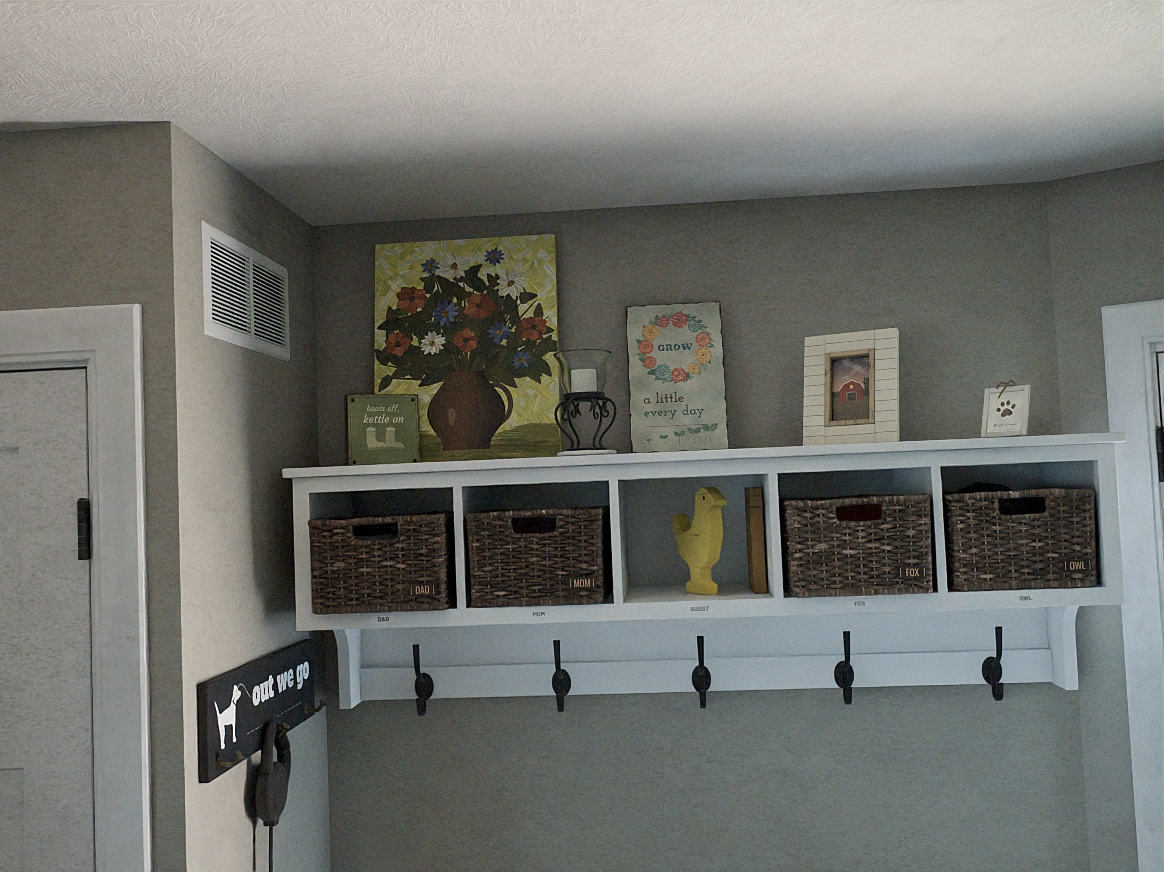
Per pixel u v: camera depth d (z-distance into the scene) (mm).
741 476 2333
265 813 1921
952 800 2278
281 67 1550
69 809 1704
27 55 1474
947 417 2318
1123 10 1475
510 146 1945
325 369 2429
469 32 1459
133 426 1707
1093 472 2003
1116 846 2223
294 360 2287
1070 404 2290
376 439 2228
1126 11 1478
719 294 2369
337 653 2395
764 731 2315
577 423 2379
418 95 1680
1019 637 2271
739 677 2293
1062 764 2265
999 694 2201
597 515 2003
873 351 2176
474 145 1931
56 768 1708
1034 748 2271
